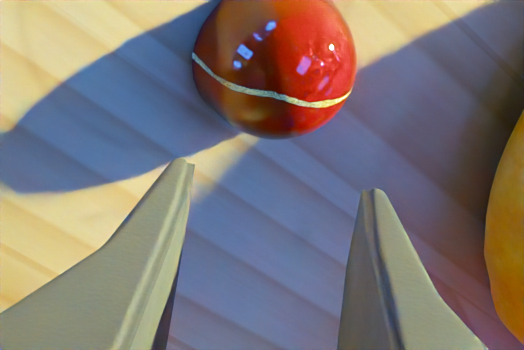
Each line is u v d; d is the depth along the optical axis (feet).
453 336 0.417
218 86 0.729
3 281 0.779
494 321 0.978
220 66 0.724
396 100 0.826
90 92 0.734
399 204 0.875
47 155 0.745
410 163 0.859
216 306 0.858
